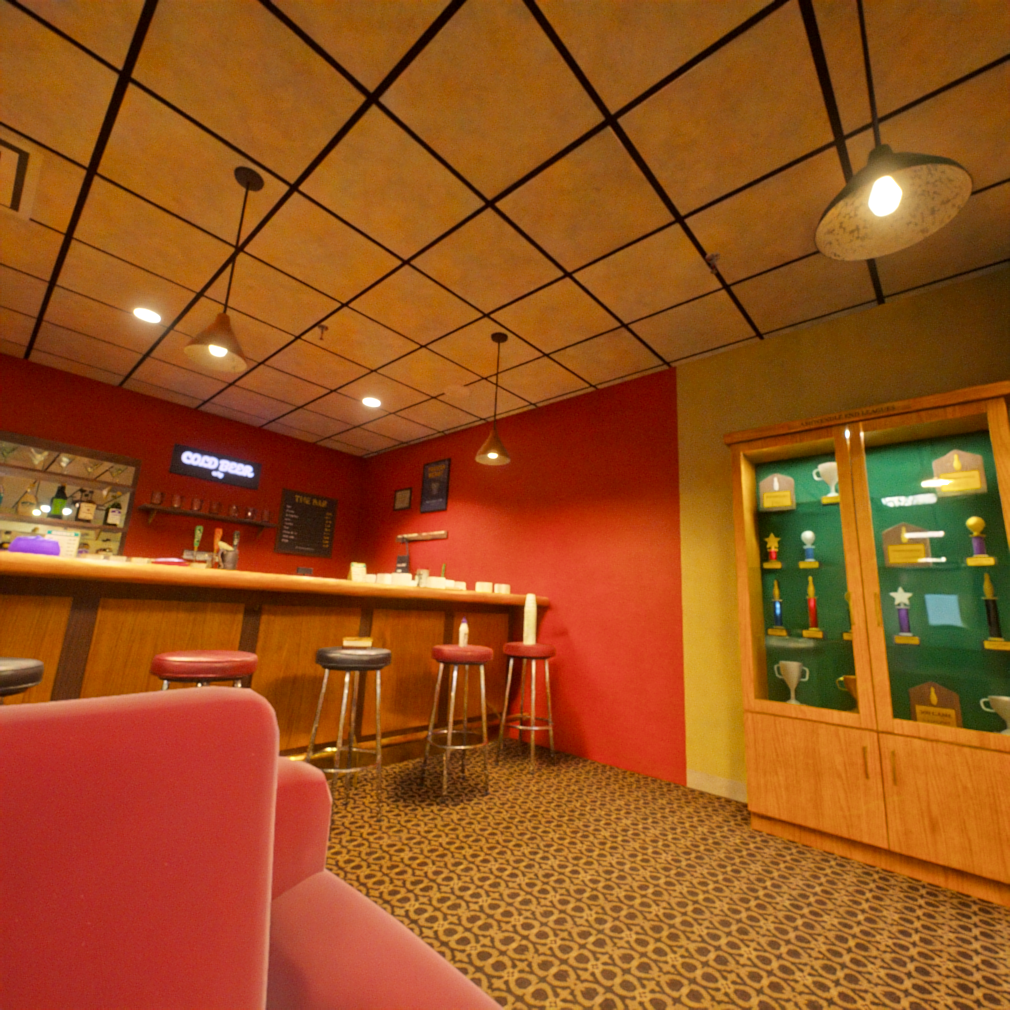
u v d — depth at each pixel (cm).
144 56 167.3
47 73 174.5
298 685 273.4
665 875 194.3
